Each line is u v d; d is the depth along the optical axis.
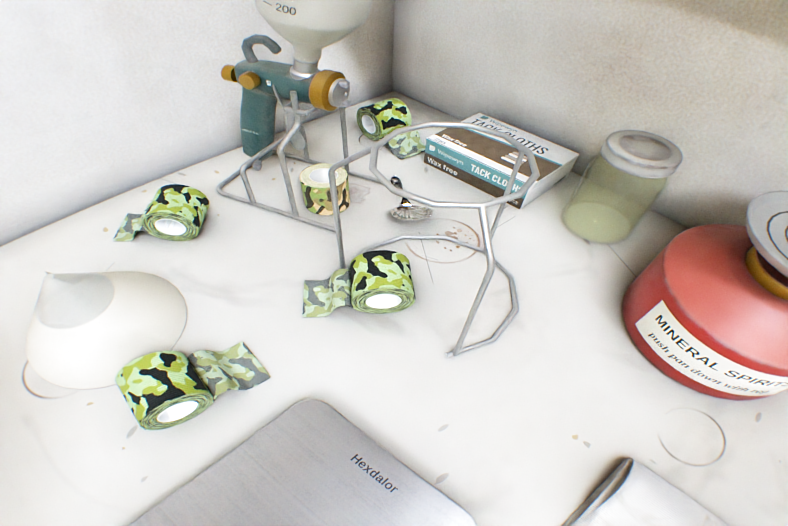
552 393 0.372
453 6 0.543
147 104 0.486
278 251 0.475
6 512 0.285
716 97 0.403
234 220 0.506
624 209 0.536
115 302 0.362
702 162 0.456
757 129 0.394
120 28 0.407
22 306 0.416
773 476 0.318
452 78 0.627
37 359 0.360
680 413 0.359
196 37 0.466
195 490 0.295
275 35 0.526
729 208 0.466
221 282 0.444
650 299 0.376
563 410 0.361
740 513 0.299
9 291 0.428
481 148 0.542
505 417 0.357
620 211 0.533
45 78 0.394
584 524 0.293
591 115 0.515
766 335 0.306
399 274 0.394
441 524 0.286
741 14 0.338
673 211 0.520
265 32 0.515
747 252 0.343
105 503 0.299
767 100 0.371
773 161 0.402
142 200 0.527
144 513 0.296
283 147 0.418
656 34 0.403
